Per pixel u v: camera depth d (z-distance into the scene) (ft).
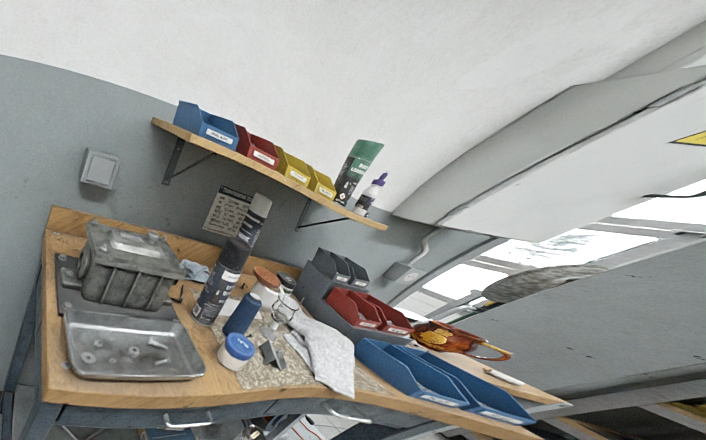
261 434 3.239
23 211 3.034
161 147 2.811
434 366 2.102
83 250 2.224
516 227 2.895
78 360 1.621
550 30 2.431
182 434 3.465
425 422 2.227
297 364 1.968
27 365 3.924
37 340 2.366
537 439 2.017
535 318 5.021
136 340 1.873
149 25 2.334
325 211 3.147
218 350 1.966
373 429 2.431
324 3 2.185
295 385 1.747
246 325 2.025
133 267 1.994
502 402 2.082
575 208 2.805
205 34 2.346
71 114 2.671
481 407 1.974
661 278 4.609
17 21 2.307
